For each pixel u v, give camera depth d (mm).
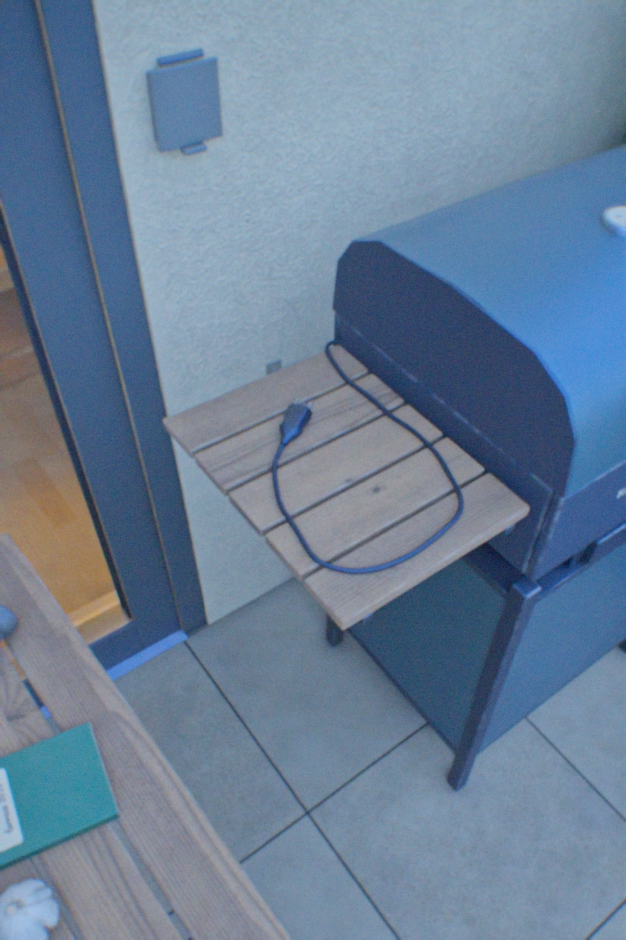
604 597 1271
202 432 943
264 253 1174
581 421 802
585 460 839
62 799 734
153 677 1641
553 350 800
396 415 983
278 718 1594
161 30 873
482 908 1380
